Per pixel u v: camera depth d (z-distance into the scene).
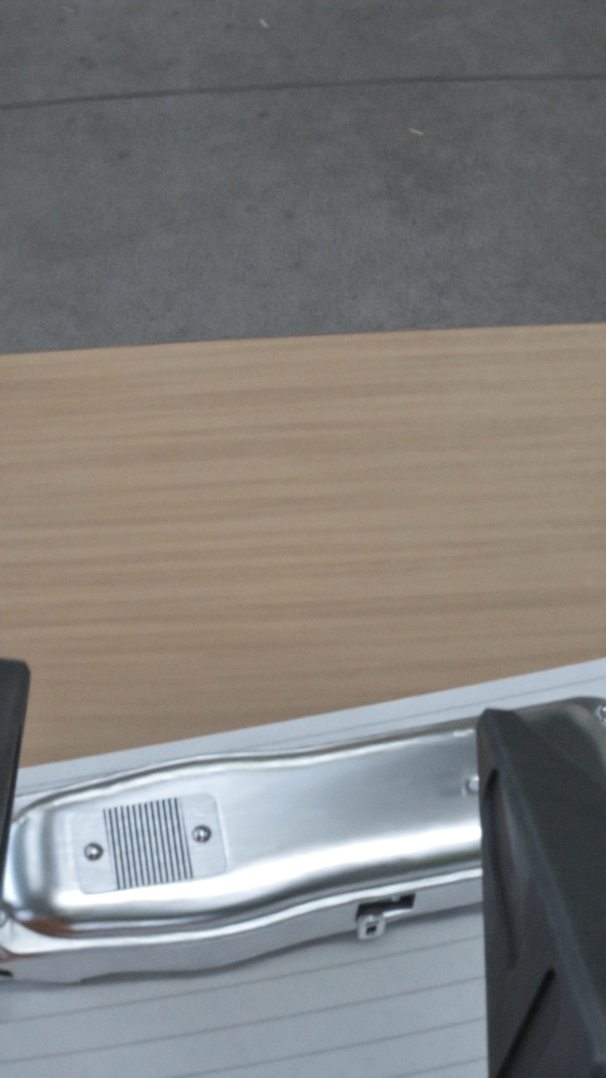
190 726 0.314
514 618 0.324
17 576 0.333
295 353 0.362
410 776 0.273
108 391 0.358
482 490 0.340
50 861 0.264
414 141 1.552
